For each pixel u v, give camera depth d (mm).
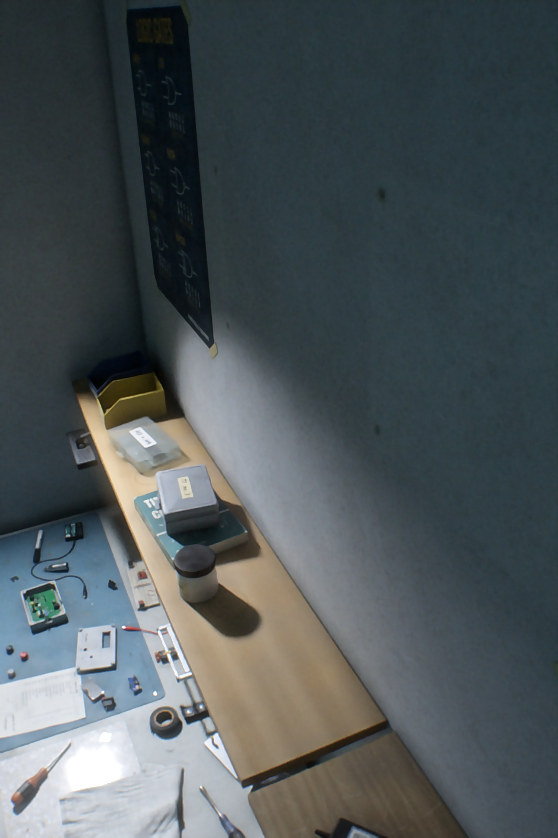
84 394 1854
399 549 827
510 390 573
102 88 1648
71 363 1923
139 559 1928
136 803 1307
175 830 1251
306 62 754
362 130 685
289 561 1228
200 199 1216
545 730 627
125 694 1541
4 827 1273
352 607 1005
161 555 1301
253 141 943
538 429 551
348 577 994
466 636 727
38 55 1559
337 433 915
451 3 518
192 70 1101
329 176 772
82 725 1474
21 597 1815
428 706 847
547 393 532
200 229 1256
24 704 1522
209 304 1312
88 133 1682
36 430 1967
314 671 1058
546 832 656
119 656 1636
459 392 642
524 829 694
